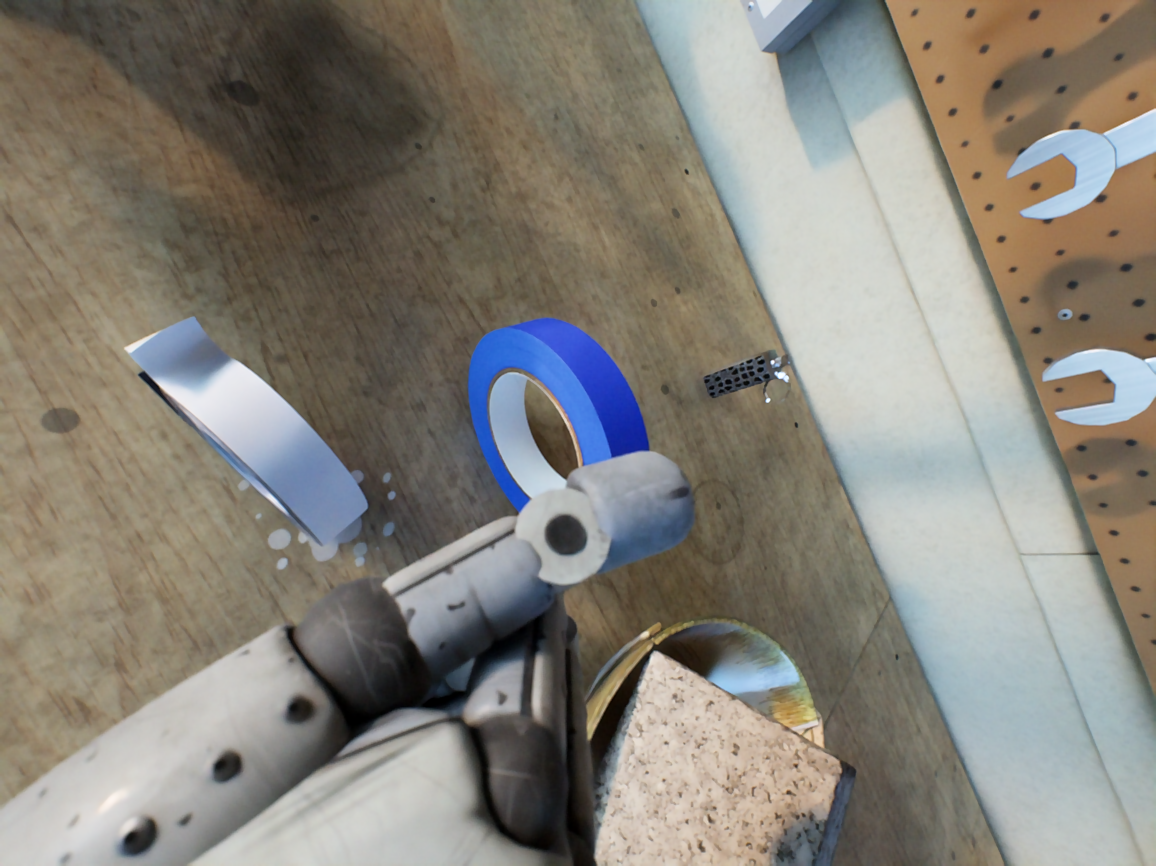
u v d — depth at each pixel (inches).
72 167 8.17
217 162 9.47
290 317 9.66
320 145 10.74
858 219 18.11
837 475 22.50
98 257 8.13
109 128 8.58
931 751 20.93
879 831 17.56
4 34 8.02
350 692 2.00
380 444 10.17
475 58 13.92
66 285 7.82
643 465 2.89
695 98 20.48
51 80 8.25
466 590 2.33
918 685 21.47
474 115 13.46
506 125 14.08
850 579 19.97
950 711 23.09
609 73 17.50
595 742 11.41
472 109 13.46
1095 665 17.92
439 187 12.32
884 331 18.92
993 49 12.34
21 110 7.94
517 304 12.98
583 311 14.34
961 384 17.47
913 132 15.77
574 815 2.34
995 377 16.72
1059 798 21.11
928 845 19.26
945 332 17.22
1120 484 13.84
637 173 17.24
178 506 8.07
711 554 15.40
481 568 2.39
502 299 12.73
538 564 2.47
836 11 15.95
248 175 9.75
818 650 17.67
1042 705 20.14
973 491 18.90
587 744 2.88
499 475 11.25
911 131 15.80
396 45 12.44
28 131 7.94
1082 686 18.47
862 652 19.42
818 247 19.40
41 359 7.48
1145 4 10.48
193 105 9.43
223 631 8.07
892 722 19.59
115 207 8.40
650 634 10.16
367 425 10.09
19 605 6.84
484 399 10.42
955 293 16.60
